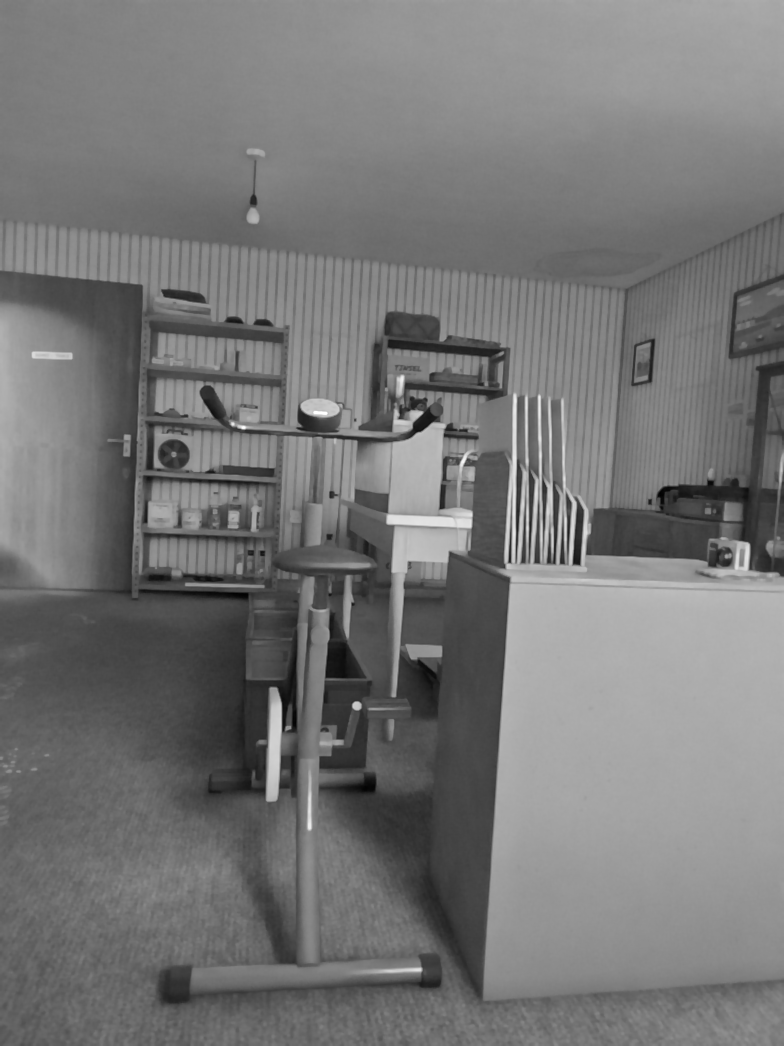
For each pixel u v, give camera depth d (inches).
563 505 52.78
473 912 52.44
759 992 52.28
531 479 52.75
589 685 49.60
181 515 204.70
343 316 209.03
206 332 195.89
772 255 159.68
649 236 176.56
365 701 58.15
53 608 170.84
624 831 50.77
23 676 116.93
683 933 52.11
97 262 196.62
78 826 70.25
